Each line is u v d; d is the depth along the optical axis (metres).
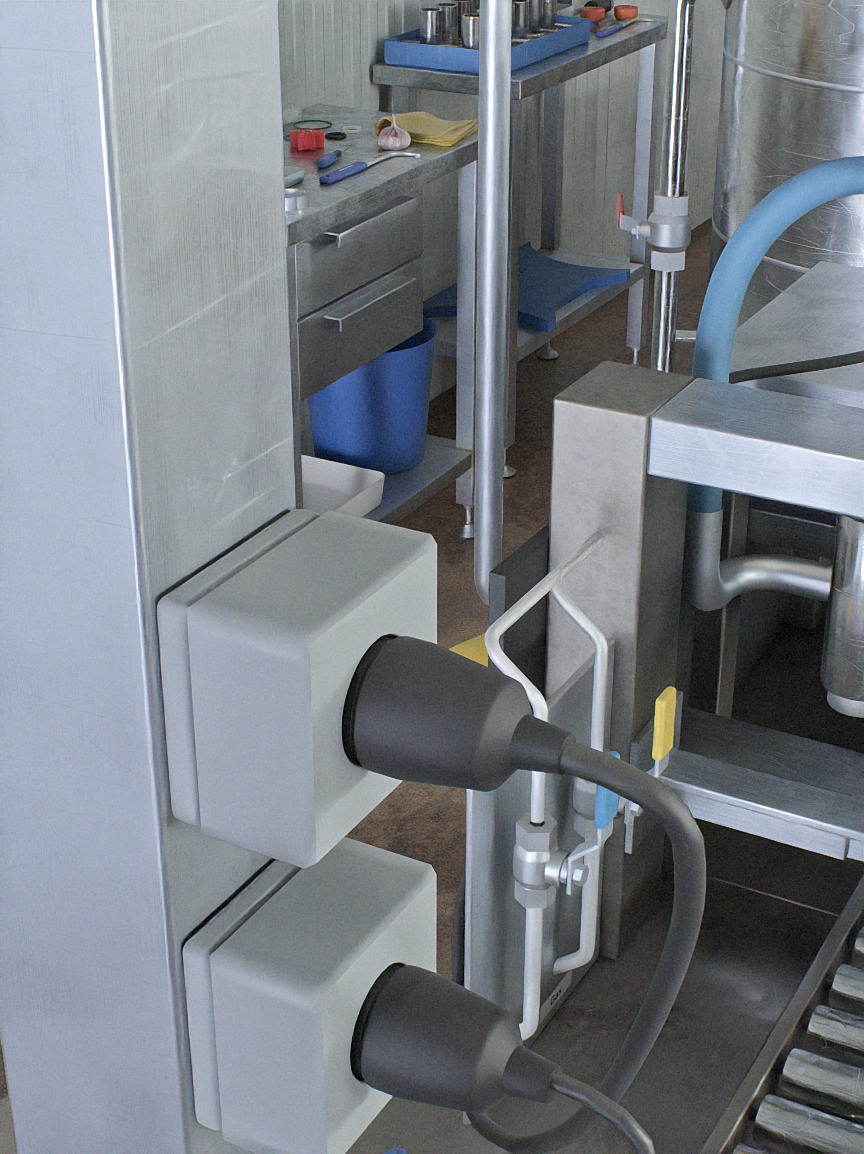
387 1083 0.584
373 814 3.032
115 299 0.485
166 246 0.496
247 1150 0.652
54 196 0.482
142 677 0.536
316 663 0.511
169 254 0.498
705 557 1.354
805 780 1.383
